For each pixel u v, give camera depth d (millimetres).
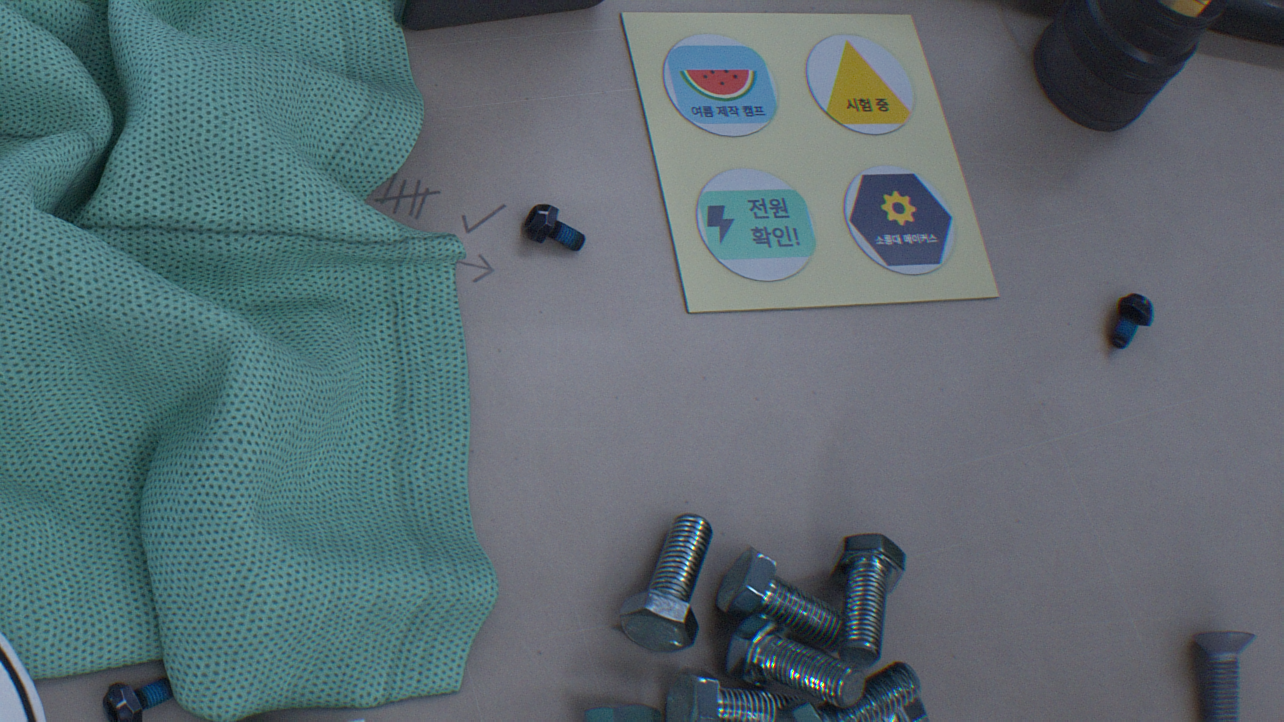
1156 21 488
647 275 499
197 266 471
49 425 454
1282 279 508
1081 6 517
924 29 555
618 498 461
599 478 464
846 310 496
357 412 468
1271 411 481
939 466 469
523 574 449
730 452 470
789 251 504
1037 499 464
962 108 538
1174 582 450
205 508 416
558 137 524
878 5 559
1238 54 559
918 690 404
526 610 443
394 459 462
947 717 428
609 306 493
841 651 417
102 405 456
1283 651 438
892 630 442
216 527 413
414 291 491
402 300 489
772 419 476
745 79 537
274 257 472
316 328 470
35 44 482
